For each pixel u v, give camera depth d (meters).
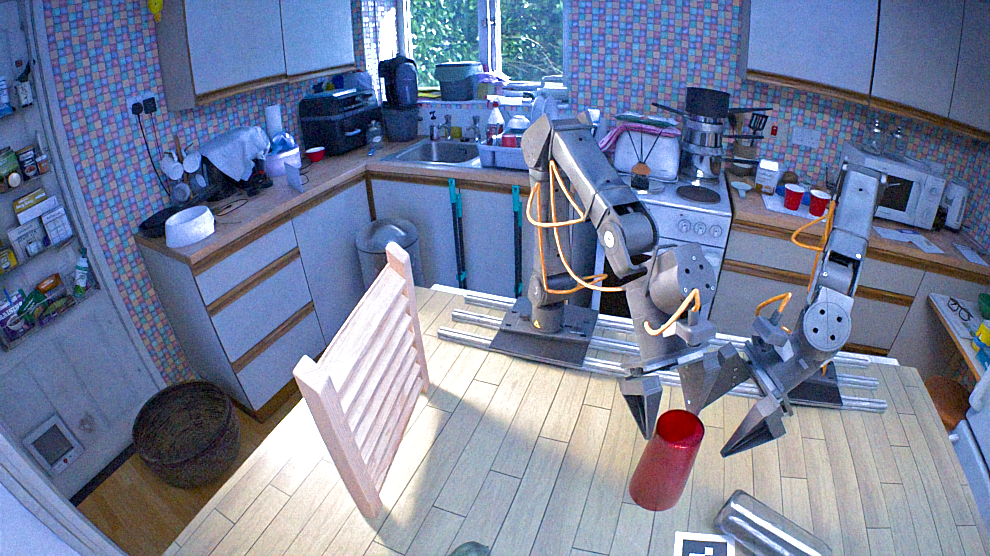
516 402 0.766
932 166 1.393
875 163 1.313
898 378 0.697
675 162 1.671
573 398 0.769
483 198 1.902
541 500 0.584
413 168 1.951
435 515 0.562
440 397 0.779
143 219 1.488
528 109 2.221
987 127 1.004
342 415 0.466
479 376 0.827
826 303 0.399
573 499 0.582
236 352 1.508
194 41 1.269
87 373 1.269
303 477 0.605
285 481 0.594
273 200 1.666
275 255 1.648
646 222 0.550
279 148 1.984
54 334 1.116
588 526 0.539
